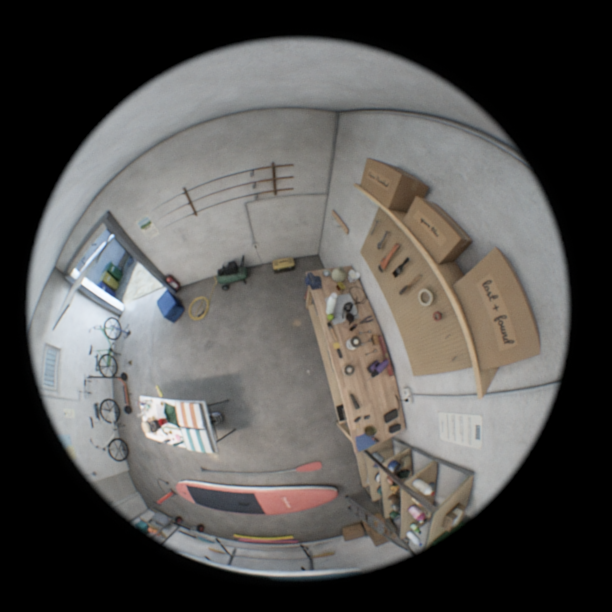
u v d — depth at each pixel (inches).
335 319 59.09
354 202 51.09
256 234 88.49
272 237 94.35
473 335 12.19
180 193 44.99
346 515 30.33
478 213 9.61
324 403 74.84
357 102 11.37
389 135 17.23
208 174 43.29
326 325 58.11
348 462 55.97
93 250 60.98
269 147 40.19
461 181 9.47
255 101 13.22
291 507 35.30
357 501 37.40
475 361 10.90
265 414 71.52
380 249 45.81
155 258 71.38
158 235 58.72
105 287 86.49
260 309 99.49
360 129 23.84
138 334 86.96
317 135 36.84
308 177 59.29
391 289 45.56
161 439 34.95
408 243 32.29
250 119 24.72
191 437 37.75
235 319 96.21
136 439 42.63
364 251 56.21
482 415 9.57
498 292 7.32
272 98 12.72
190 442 36.45
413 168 18.69
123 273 124.01
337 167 50.06
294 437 65.53
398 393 45.46
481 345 10.42
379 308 56.05
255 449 60.66
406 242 32.91
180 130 16.08
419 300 31.26
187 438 37.09
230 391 76.33
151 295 104.90
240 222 76.57
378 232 43.71
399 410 42.22
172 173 33.33
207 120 18.28
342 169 47.47
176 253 77.29
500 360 6.44
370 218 45.69
